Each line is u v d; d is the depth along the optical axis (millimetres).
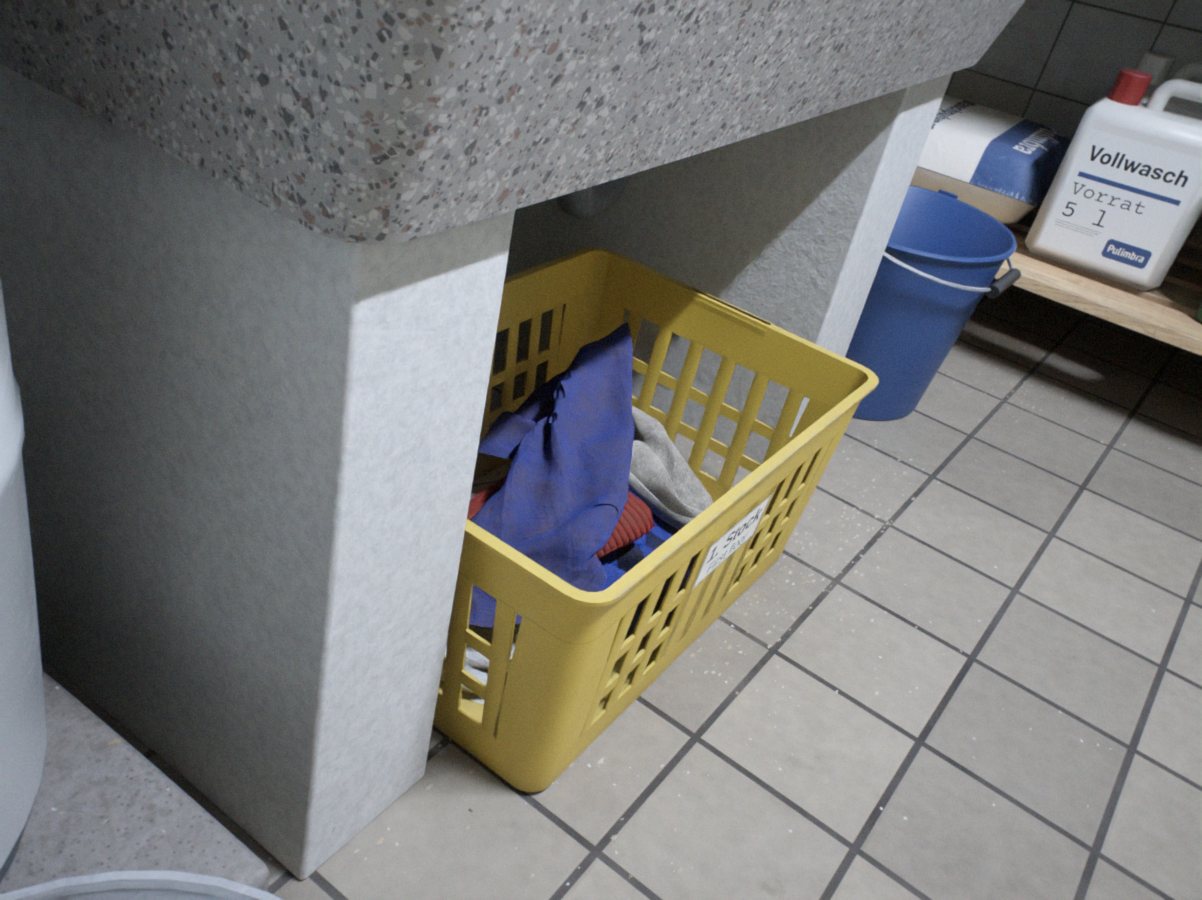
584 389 1031
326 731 687
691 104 634
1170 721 1078
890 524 1269
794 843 863
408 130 445
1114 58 1941
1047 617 1178
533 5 442
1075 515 1368
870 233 1159
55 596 823
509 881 786
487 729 835
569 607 713
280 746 710
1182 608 1243
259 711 711
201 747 774
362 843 790
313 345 548
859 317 1280
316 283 529
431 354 590
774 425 1262
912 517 1291
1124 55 1932
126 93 524
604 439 999
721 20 585
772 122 766
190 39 479
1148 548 1336
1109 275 1607
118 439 692
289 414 580
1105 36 1938
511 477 960
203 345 603
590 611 713
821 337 1191
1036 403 1617
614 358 1065
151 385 648
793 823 878
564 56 487
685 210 1231
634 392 1367
